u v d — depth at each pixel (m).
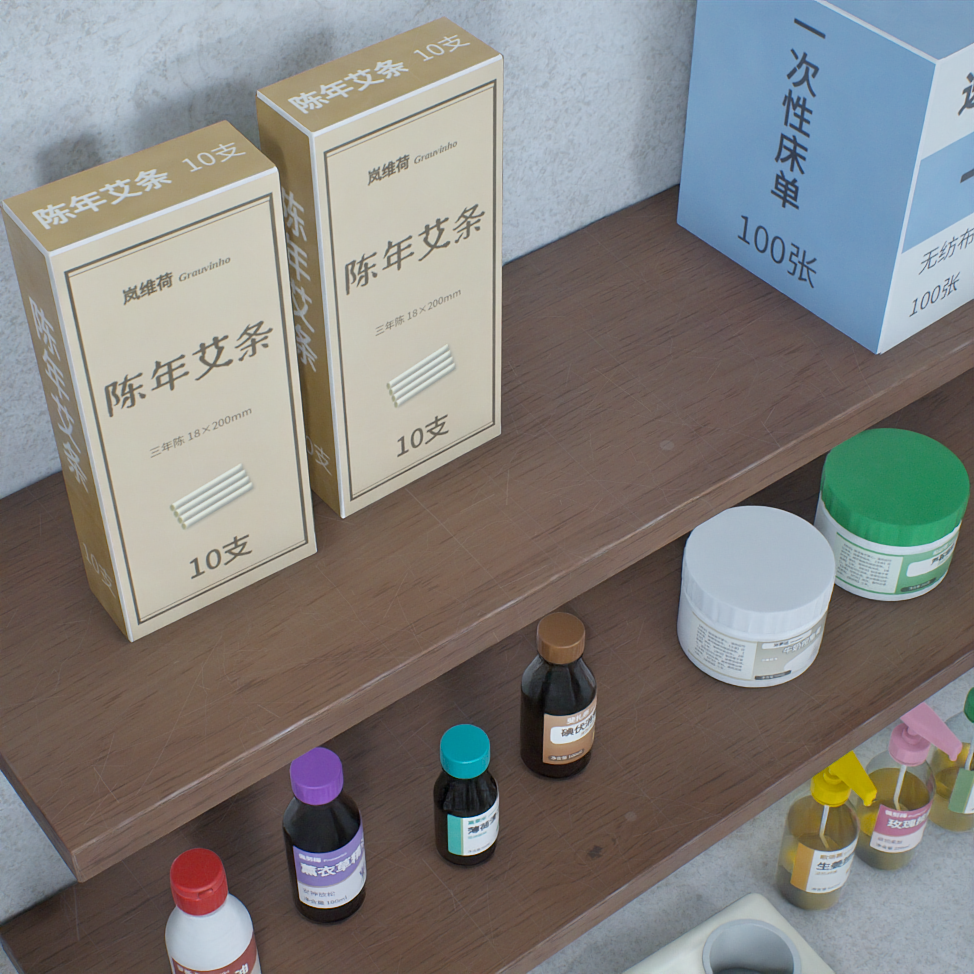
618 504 0.835
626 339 0.922
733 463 0.855
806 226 0.910
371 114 0.695
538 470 0.852
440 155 0.732
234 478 0.751
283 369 0.730
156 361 0.687
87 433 0.689
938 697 1.683
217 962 0.926
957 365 0.925
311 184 0.699
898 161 0.839
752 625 1.108
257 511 0.772
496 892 1.043
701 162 0.953
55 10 0.714
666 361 0.910
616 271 0.964
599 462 0.856
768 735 1.125
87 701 0.751
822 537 1.146
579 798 1.091
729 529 1.151
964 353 0.922
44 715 0.746
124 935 1.023
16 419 0.822
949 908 1.518
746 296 0.948
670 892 1.530
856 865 1.549
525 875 1.051
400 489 0.843
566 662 1.031
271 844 1.067
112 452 0.701
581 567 0.809
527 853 1.062
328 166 0.696
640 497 0.839
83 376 0.669
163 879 1.050
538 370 0.905
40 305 0.662
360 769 1.107
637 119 0.974
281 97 0.700
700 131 0.943
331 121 0.688
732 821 1.088
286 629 0.780
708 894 1.528
